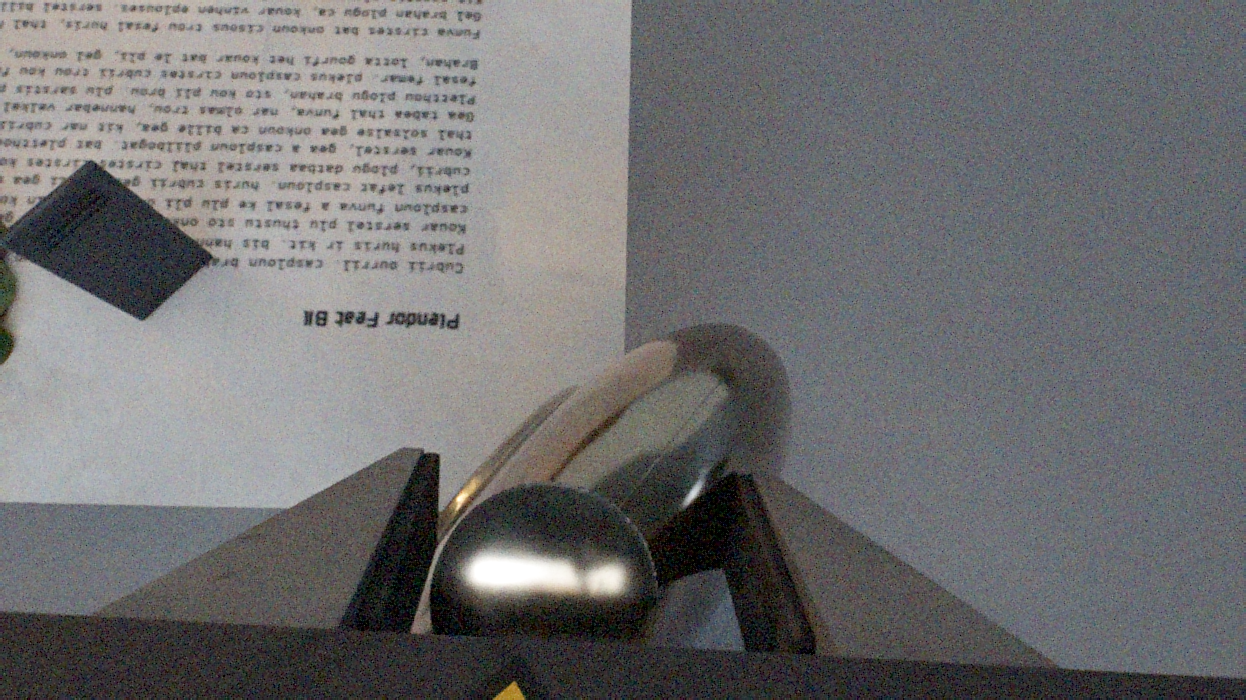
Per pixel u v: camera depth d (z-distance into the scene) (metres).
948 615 0.076
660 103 0.213
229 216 0.204
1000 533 0.186
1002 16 0.220
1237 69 0.216
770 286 0.201
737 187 0.207
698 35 0.218
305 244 0.203
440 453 0.190
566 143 0.210
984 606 0.182
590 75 0.214
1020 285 0.201
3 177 0.207
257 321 0.198
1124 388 0.195
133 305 0.190
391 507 0.086
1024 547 0.186
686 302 0.200
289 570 0.073
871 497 0.188
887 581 0.081
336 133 0.210
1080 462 0.190
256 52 0.216
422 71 0.215
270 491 0.188
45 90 0.213
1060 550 0.186
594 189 0.206
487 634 0.077
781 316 0.199
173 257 0.189
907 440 0.192
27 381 0.194
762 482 0.101
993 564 0.185
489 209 0.205
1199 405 0.194
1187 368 0.196
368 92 0.213
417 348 0.196
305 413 0.192
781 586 0.082
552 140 0.210
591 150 0.209
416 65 0.215
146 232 0.177
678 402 0.104
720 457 0.102
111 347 0.196
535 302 0.199
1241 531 0.187
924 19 0.219
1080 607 0.182
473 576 0.078
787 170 0.208
